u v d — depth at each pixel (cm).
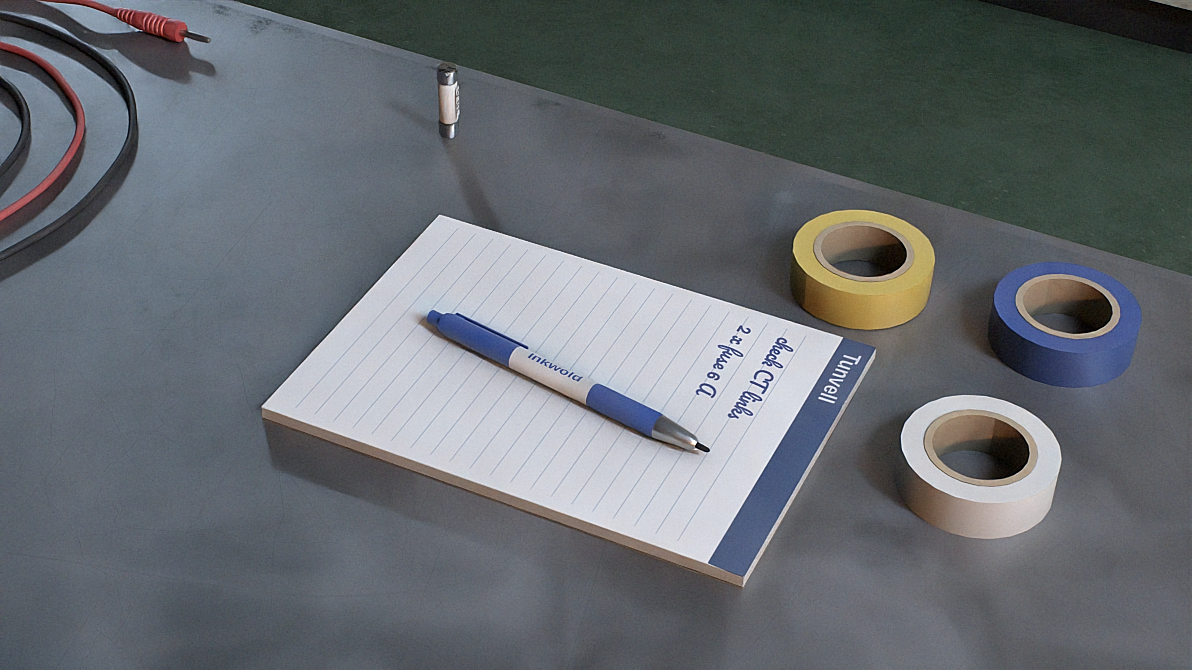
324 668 69.5
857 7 274.6
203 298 85.5
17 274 86.6
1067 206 238.6
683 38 267.2
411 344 82.3
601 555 74.1
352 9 271.4
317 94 98.3
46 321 84.1
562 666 69.8
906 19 272.3
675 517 74.7
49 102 97.3
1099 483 77.6
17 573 72.8
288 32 102.8
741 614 71.9
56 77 98.4
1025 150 247.8
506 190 92.2
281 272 87.1
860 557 74.2
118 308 84.9
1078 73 262.2
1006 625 71.7
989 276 87.8
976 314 85.7
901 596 72.7
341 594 72.3
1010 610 72.3
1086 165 245.5
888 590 73.0
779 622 71.6
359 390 80.0
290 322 84.4
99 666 69.4
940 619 71.9
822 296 84.4
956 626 71.6
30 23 102.4
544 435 78.1
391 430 78.2
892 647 70.8
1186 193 241.2
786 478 76.5
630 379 80.9
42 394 80.5
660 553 73.7
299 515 75.4
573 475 76.4
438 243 87.8
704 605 72.2
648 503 75.3
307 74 99.7
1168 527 75.8
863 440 79.3
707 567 73.0
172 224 89.7
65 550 73.7
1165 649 71.0
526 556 73.9
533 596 72.4
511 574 73.2
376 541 74.4
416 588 72.6
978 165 245.0
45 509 75.4
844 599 72.6
